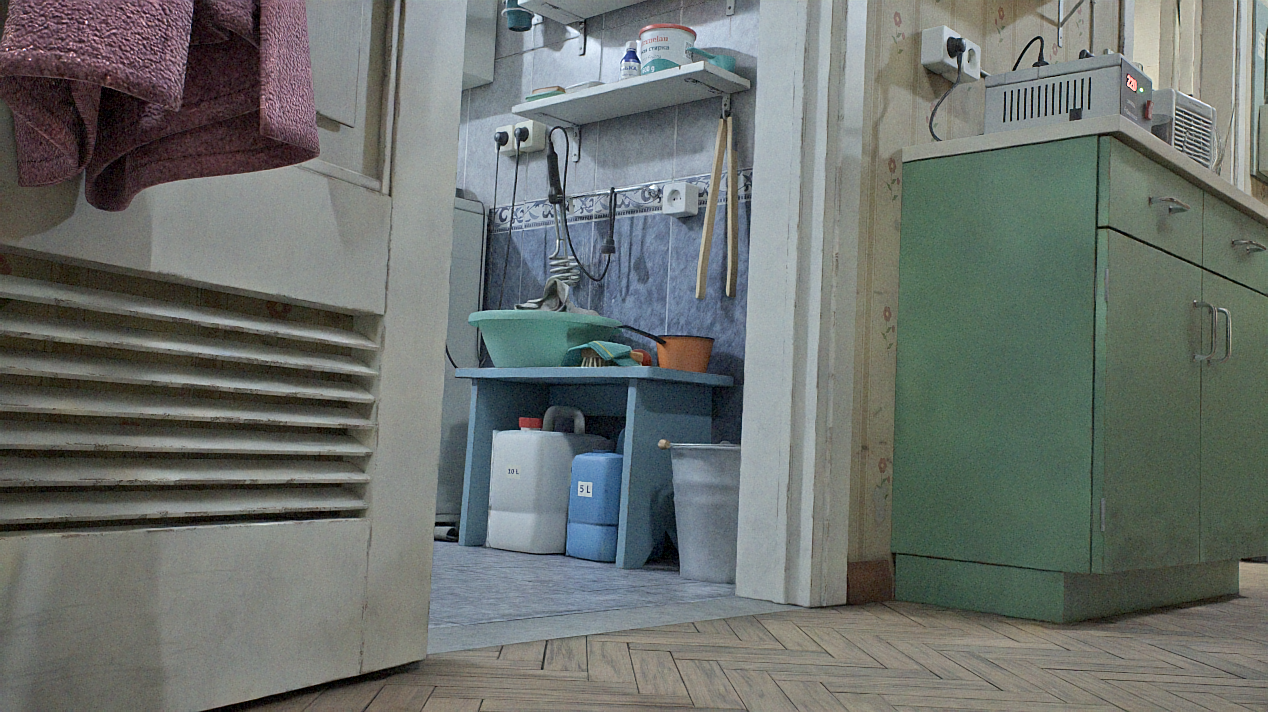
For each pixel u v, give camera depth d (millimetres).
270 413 1055
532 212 3021
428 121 1233
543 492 2529
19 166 803
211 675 982
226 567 995
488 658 1313
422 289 1226
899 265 2098
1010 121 2049
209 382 985
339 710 1038
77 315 1045
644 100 2693
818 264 1926
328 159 1120
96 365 902
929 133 2191
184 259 953
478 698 1110
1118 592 2016
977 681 1327
